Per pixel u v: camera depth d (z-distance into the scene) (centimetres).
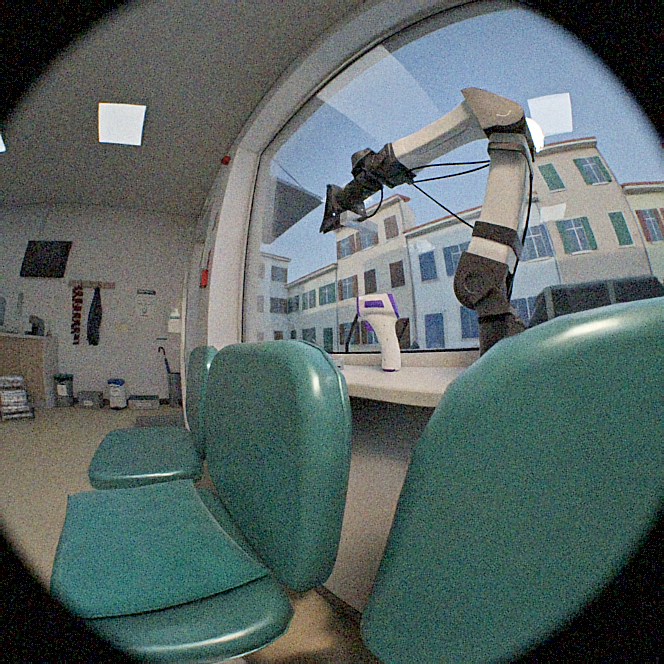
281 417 21.5
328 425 18.0
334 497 16.8
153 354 248.9
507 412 7.6
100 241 191.6
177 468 48.5
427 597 5.6
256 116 112.0
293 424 19.3
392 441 26.5
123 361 216.9
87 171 113.1
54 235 129.5
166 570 11.1
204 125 134.1
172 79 67.7
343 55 60.1
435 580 6.1
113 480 32.2
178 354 274.3
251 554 23.4
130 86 50.8
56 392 128.5
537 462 5.7
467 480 7.9
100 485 28.8
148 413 199.9
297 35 56.9
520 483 5.9
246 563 18.2
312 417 18.1
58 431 79.1
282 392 22.3
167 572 10.9
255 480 25.0
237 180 136.2
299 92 90.1
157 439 65.3
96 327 183.3
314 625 20.5
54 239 130.8
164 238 264.1
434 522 8.1
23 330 96.6
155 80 59.9
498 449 7.4
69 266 157.4
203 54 55.3
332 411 18.8
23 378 75.5
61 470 44.6
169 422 185.0
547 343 7.0
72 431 92.5
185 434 75.5
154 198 221.8
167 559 13.0
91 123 59.0
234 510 30.9
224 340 126.8
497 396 8.2
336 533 16.2
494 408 8.1
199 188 230.8
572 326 6.1
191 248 294.7
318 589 34.3
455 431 9.1
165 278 266.8
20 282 88.8
